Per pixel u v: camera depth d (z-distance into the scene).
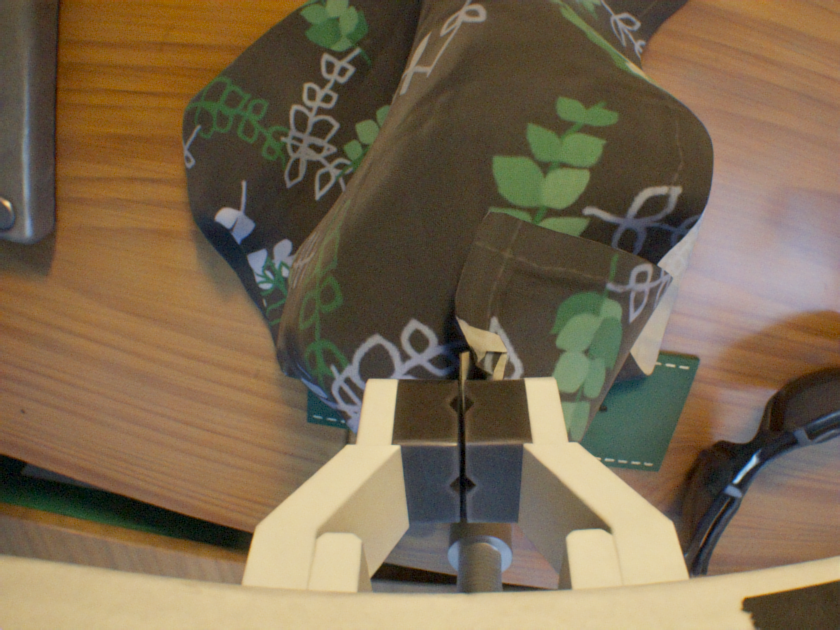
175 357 0.272
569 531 0.087
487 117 0.119
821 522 0.317
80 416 0.288
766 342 0.267
